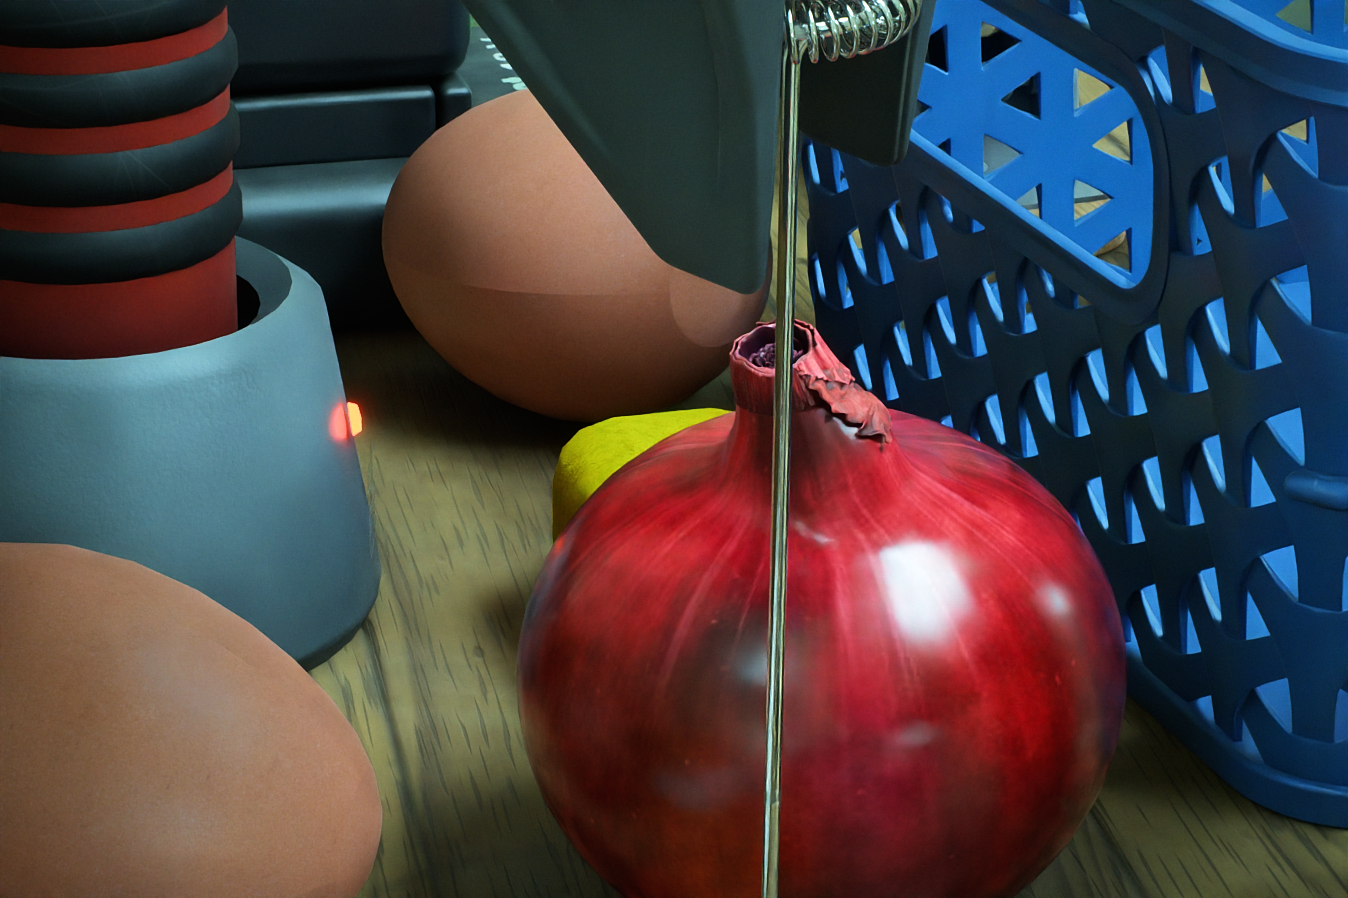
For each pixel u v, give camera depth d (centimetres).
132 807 45.7
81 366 55.4
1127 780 55.1
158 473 55.7
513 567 61.8
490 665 58.4
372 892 51.9
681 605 47.2
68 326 56.1
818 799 46.6
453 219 65.0
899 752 46.6
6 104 54.8
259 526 56.7
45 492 55.4
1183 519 55.3
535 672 48.8
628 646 47.4
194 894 46.1
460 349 65.8
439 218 65.3
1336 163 49.8
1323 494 51.6
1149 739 56.3
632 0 38.8
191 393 55.7
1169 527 55.5
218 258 57.3
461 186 65.0
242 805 46.2
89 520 55.5
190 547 56.1
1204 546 54.7
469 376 66.6
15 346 56.4
